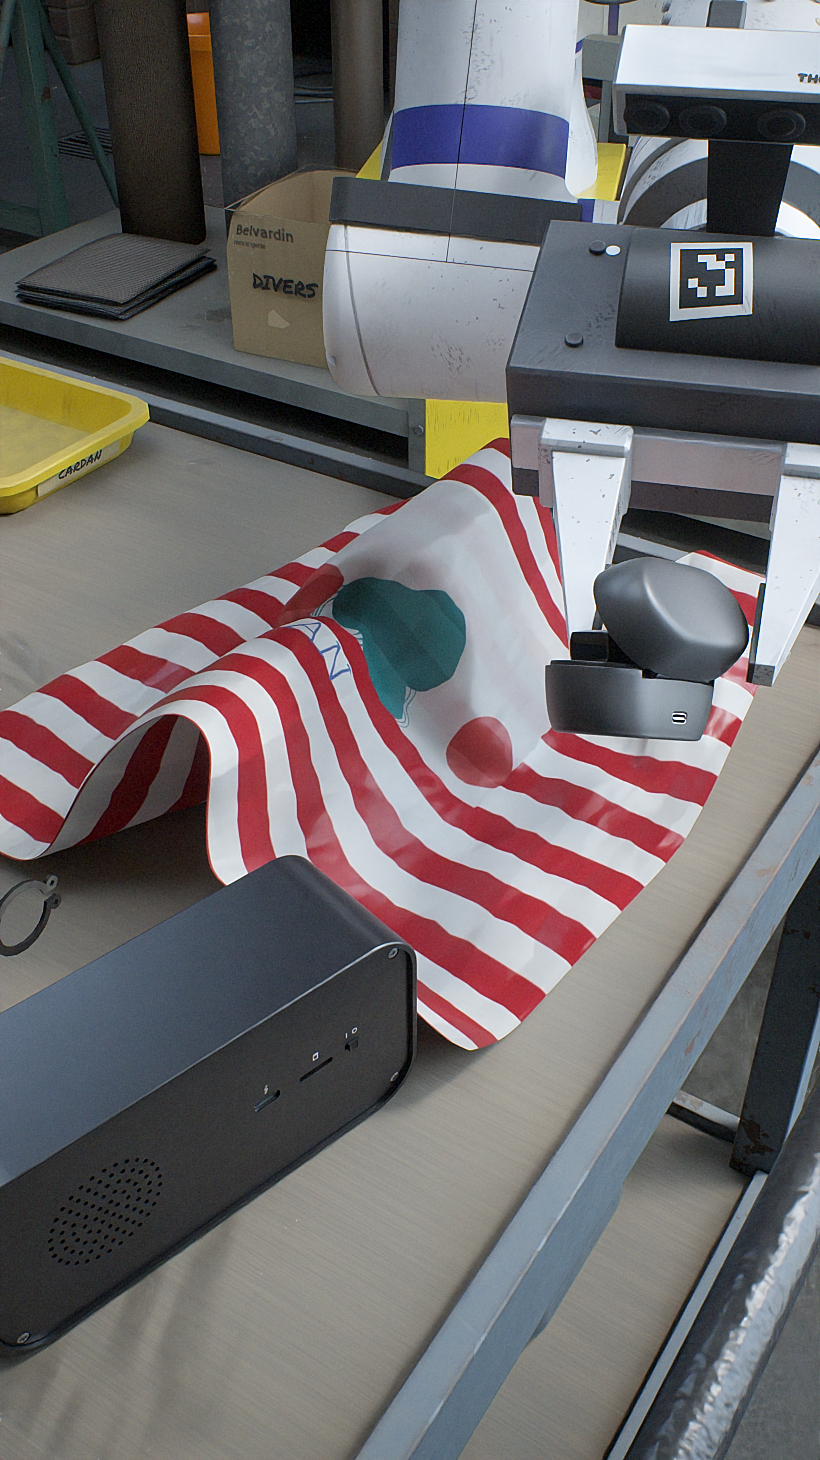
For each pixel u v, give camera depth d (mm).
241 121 2343
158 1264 404
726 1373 371
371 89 2259
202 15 3409
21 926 517
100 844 552
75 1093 364
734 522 1822
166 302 2369
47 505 772
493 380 684
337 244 666
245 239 2082
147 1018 384
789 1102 831
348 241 664
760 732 608
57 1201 362
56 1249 371
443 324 665
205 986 393
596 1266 838
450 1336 378
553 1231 405
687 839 553
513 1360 416
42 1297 377
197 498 778
